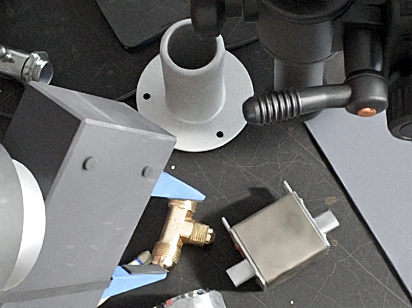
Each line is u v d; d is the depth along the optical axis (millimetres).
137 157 387
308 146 607
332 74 624
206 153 611
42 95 366
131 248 592
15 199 329
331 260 580
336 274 576
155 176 403
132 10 643
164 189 440
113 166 377
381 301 569
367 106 421
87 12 655
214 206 598
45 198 358
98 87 634
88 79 636
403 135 462
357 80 422
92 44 646
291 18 416
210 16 437
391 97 448
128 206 399
